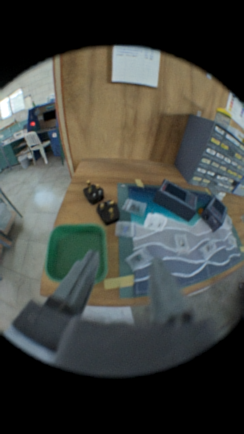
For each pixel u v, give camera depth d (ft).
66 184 5.122
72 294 0.174
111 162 1.353
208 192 1.106
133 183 1.086
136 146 1.312
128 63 0.393
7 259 2.559
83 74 0.508
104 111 0.927
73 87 0.630
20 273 2.390
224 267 0.516
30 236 3.288
